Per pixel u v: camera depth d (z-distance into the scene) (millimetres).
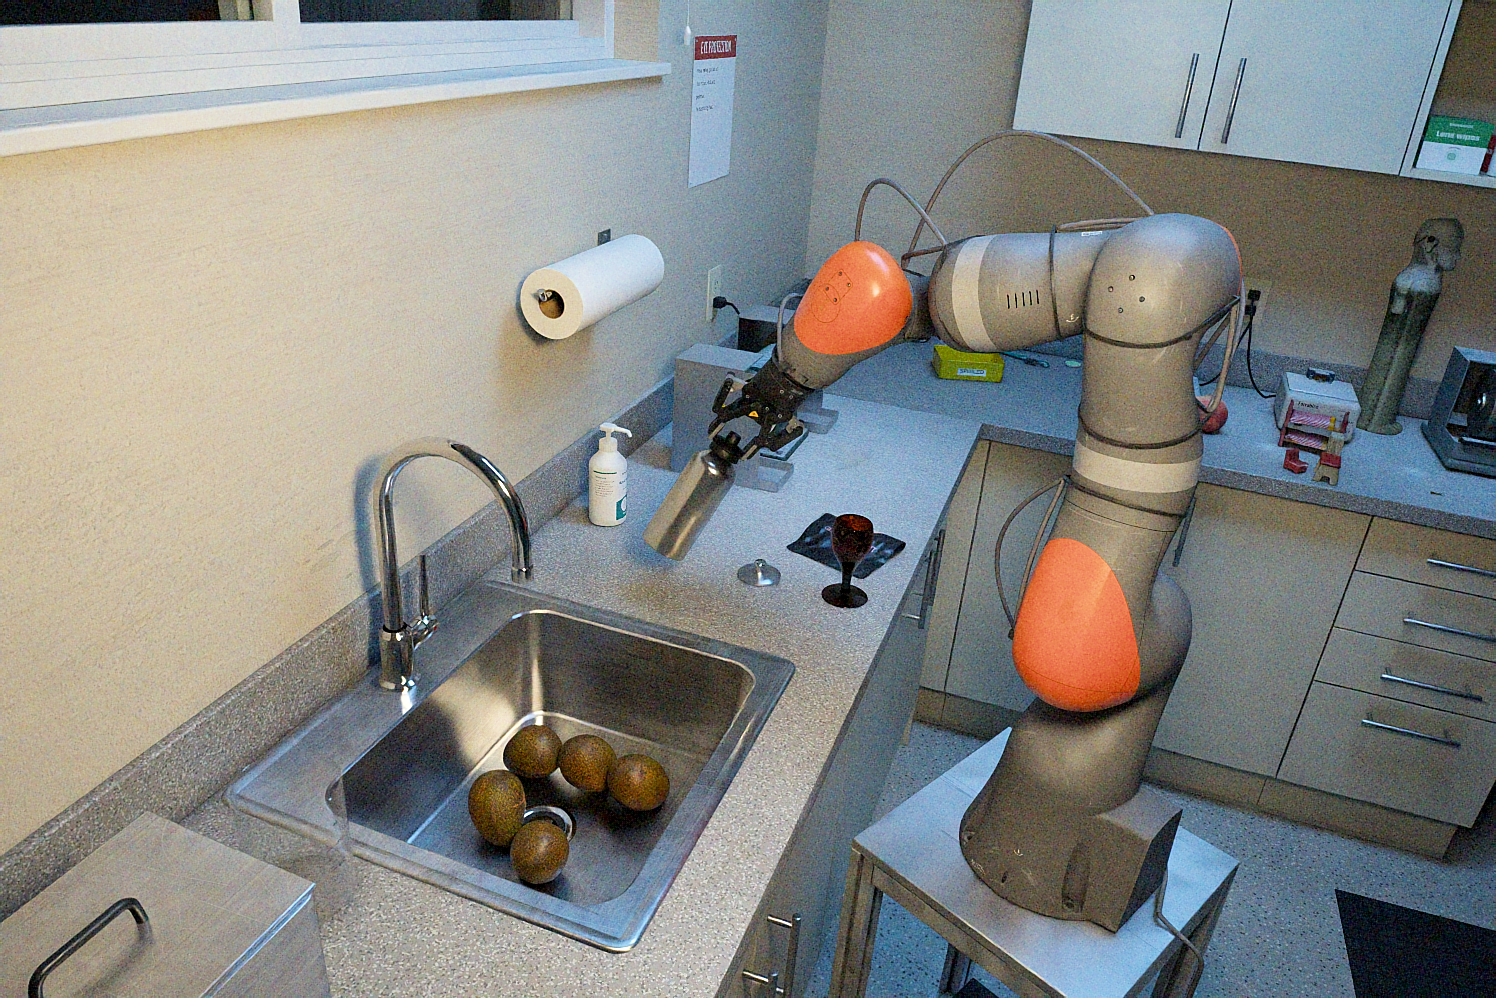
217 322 1031
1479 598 2118
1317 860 2412
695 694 1472
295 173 1086
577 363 1781
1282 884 2338
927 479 2019
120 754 1026
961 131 2673
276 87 1122
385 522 1232
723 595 1588
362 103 1129
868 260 1275
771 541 1753
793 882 1472
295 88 1122
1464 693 2165
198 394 1027
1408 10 1981
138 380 957
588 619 1501
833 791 1646
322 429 1211
